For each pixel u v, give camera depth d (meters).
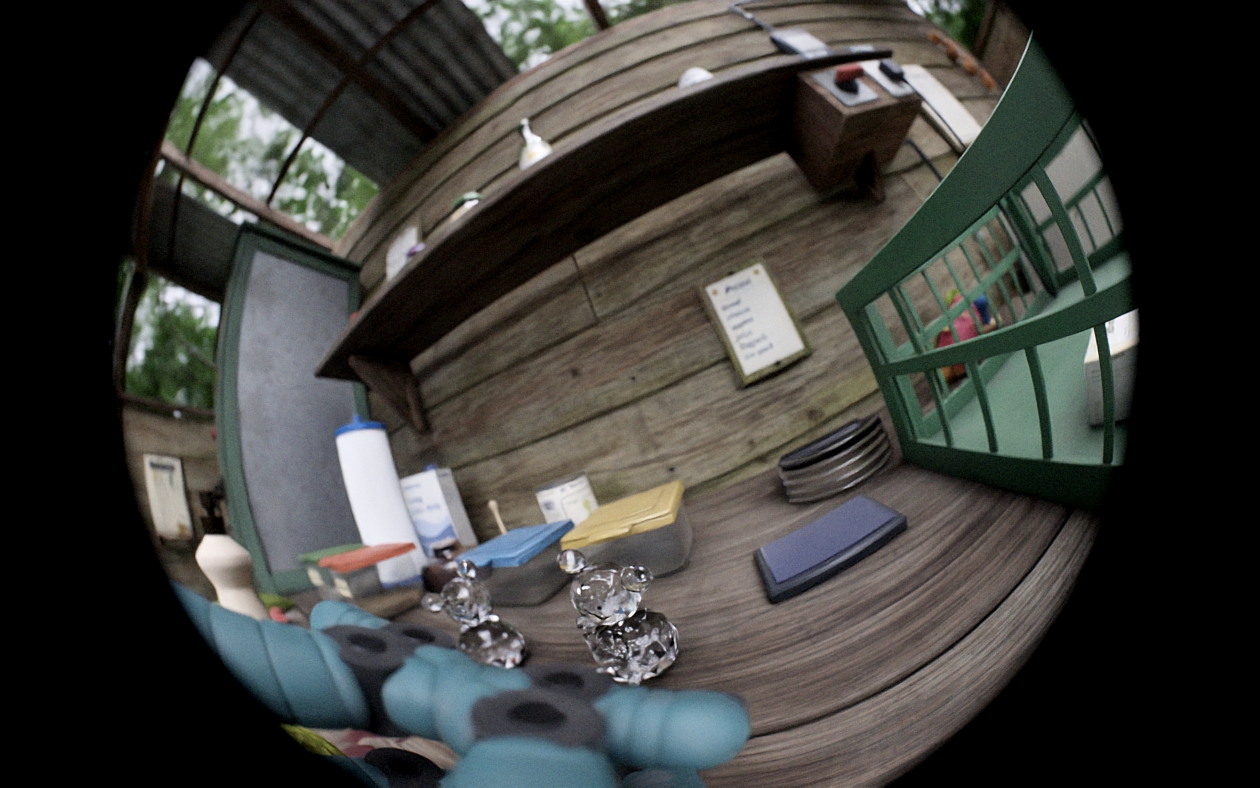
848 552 0.131
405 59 0.635
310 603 0.212
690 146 0.419
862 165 0.402
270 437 0.390
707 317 0.518
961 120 0.339
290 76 0.362
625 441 0.527
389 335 0.540
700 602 0.171
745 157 0.479
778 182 0.514
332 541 0.428
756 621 0.125
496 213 0.405
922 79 0.381
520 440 0.580
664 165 0.443
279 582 0.226
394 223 0.864
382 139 0.879
